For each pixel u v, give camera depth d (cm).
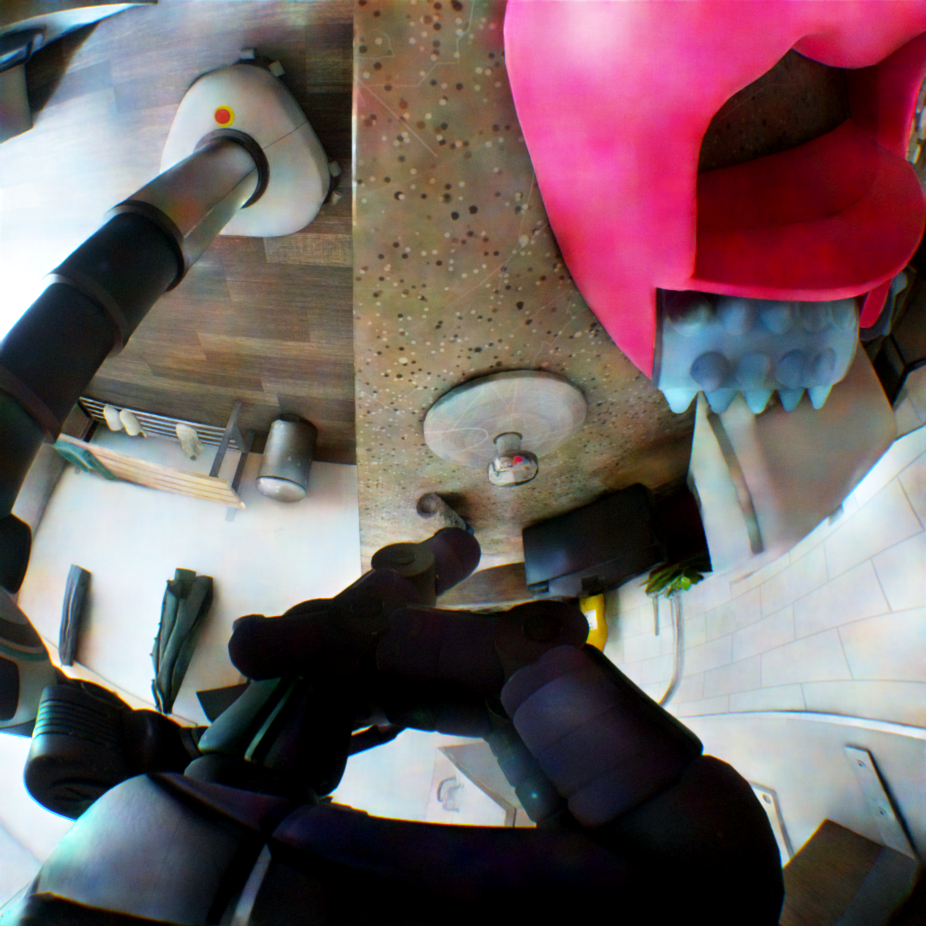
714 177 6.6
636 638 45.0
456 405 12.9
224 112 64.8
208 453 182.7
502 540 25.7
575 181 6.2
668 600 42.3
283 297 129.3
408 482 18.5
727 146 6.6
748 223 5.2
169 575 127.5
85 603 101.8
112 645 89.0
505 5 5.8
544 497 19.7
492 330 11.3
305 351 146.1
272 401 170.5
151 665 88.0
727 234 5.4
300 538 151.6
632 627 48.5
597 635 51.4
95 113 87.0
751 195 5.5
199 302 133.8
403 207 8.9
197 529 148.6
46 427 24.8
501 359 12.1
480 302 10.6
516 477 12.1
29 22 35.0
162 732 5.1
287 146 70.2
